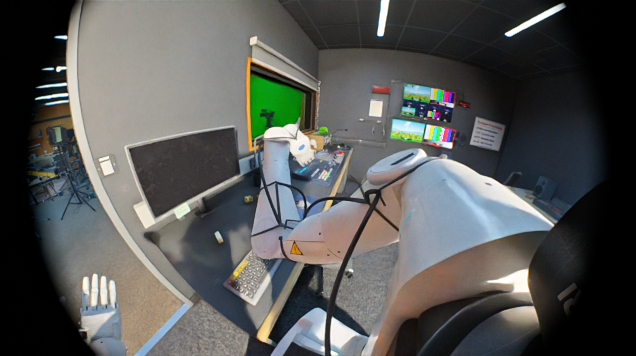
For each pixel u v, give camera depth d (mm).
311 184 1157
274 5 955
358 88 2282
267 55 1082
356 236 138
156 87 418
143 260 385
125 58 244
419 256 54
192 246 472
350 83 2294
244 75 947
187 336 403
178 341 349
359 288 936
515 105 1279
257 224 261
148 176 345
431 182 97
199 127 709
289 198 316
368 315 721
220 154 681
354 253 181
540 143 861
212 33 585
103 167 251
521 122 1194
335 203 2142
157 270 445
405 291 53
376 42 1740
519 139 1256
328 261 193
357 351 123
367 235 170
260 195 313
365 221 145
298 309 769
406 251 69
